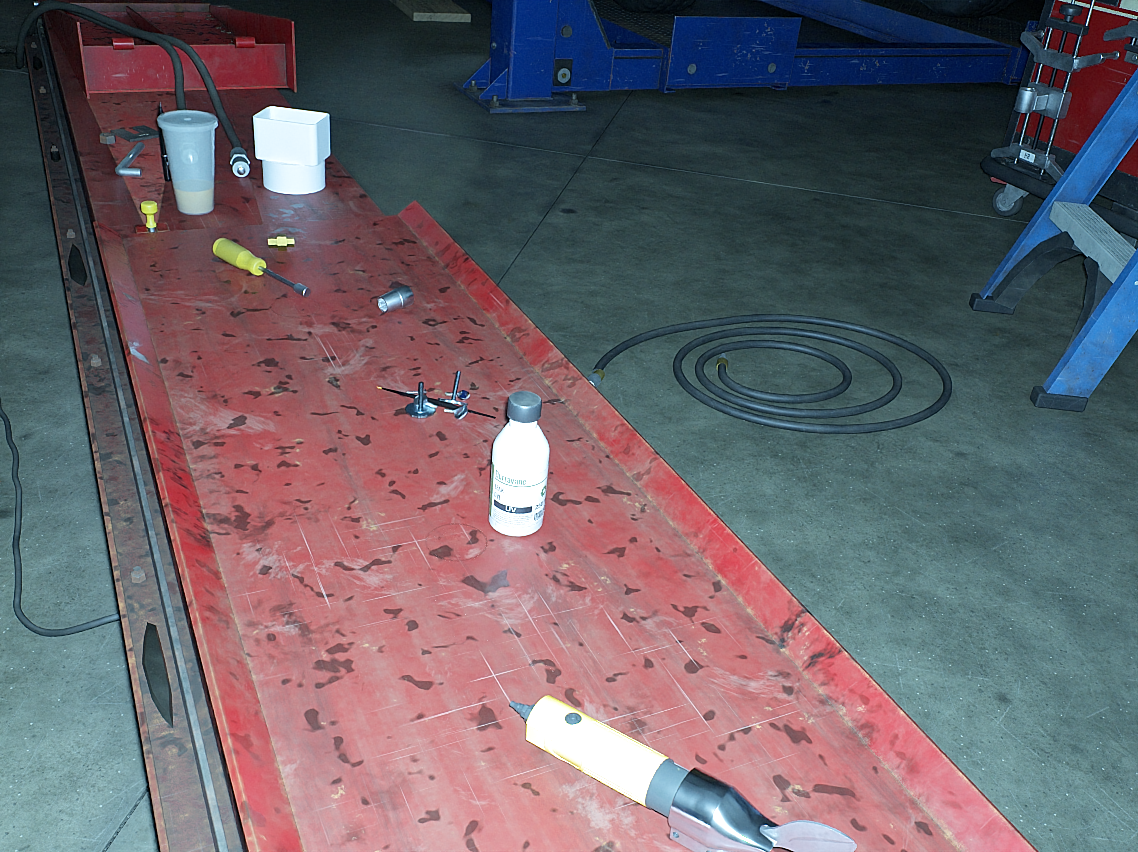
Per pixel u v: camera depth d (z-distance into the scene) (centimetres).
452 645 95.5
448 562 105.6
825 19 565.3
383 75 389.6
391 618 97.8
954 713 132.5
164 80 248.0
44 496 153.6
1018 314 247.2
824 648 96.9
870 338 227.9
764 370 210.0
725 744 88.3
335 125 328.8
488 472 120.2
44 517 149.5
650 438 183.4
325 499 112.9
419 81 386.8
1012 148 293.1
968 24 502.3
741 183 315.4
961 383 213.1
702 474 175.0
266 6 481.4
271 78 259.1
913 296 250.8
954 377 215.2
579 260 251.1
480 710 89.1
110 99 239.3
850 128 385.3
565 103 371.3
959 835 81.8
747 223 284.9
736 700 92.8
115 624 132.5
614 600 102.9
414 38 450.7
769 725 90.6
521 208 278.7
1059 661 142.8
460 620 98.4
